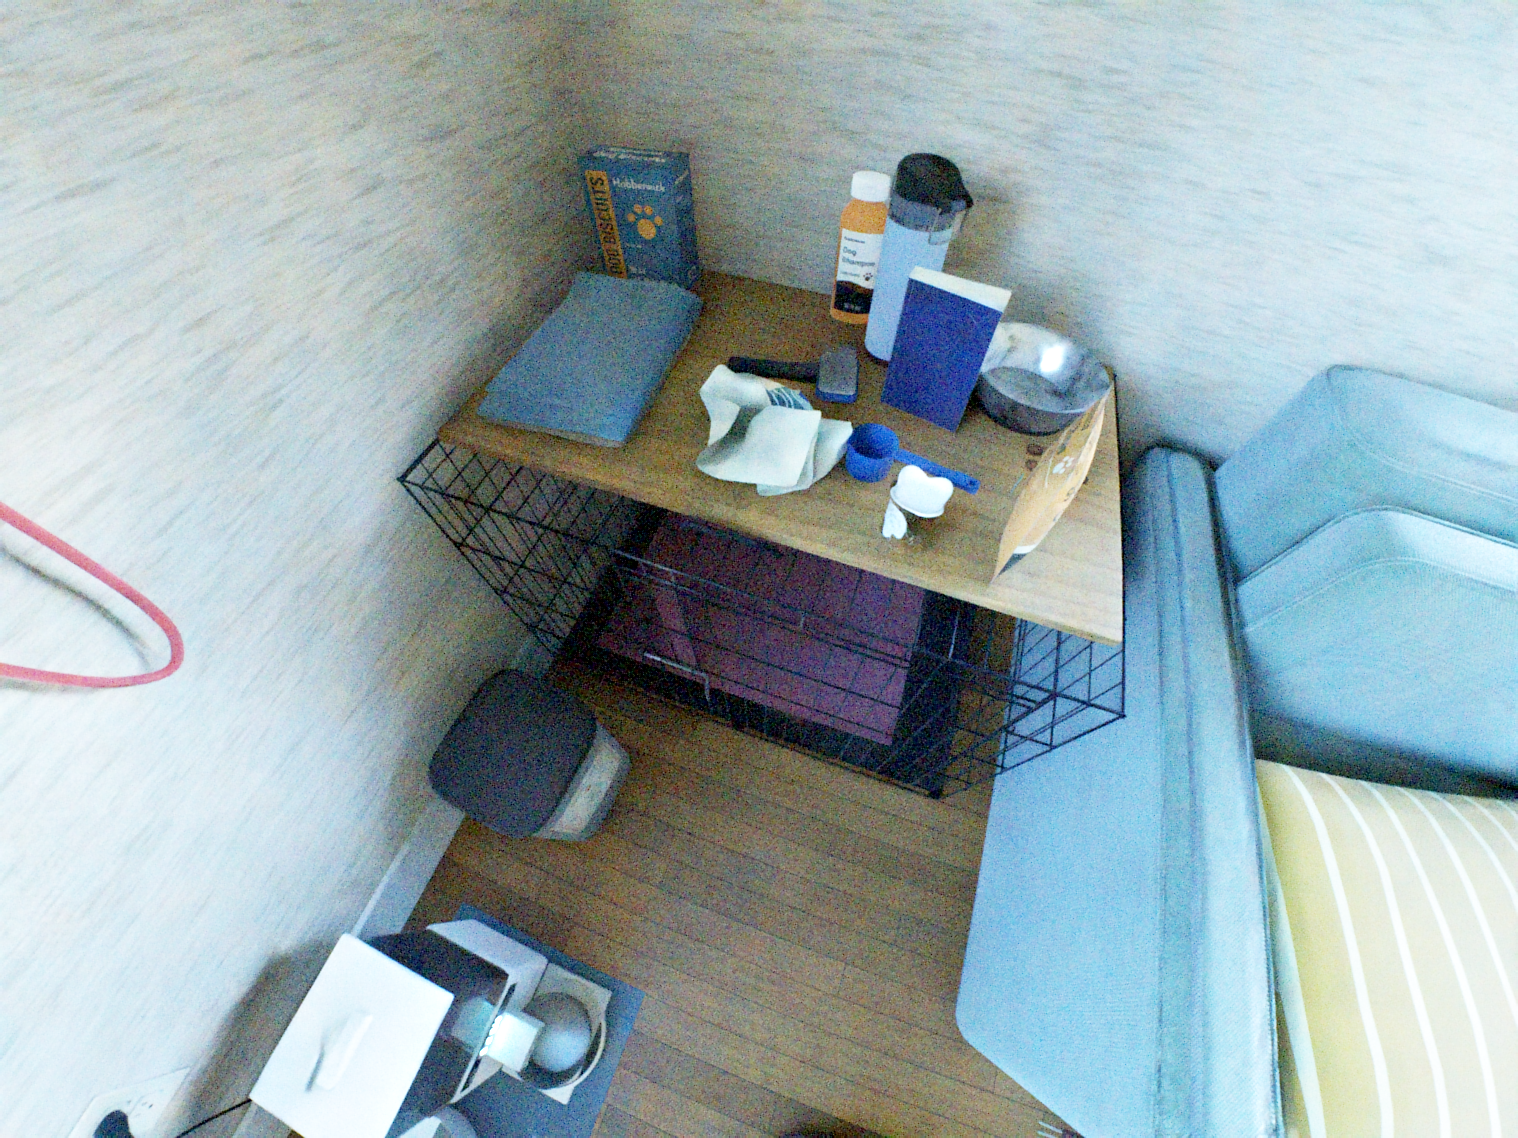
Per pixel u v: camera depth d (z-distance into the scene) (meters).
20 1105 0.401
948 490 0.519
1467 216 0.491
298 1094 0.514
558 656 1.190
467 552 0.834
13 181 0.283
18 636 0.347
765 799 1.042
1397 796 0.530
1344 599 0.515
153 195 0.350
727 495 0.603
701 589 1.266
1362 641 0.536
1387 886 0.464
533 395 0.633
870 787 1.057
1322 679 0.610
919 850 0.995
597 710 1.128
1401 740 0.651
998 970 0.701
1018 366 0.737
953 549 0.571
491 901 0.926
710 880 0.961
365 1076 0.528
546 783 0.769
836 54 0.591
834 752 1.081
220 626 0.494
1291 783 0.546
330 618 0.620
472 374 0.728
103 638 0.400
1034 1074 0.537
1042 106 0.565
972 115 0.597
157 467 0.407
